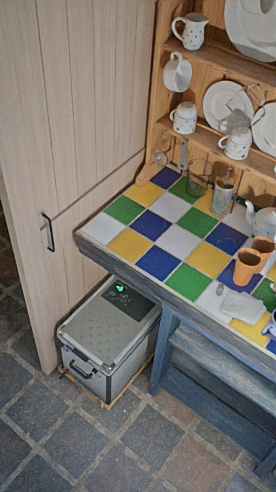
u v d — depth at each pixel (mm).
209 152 1739
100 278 2333
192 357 1840
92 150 1685
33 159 1443
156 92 1710
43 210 1627
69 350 2151
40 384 2377
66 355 2225
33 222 1596
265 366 1530
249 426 2107
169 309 1727
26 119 1328
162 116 1843
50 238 1737
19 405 2303
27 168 1425
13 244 1618
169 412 2310
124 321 2145
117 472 2120
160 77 1679
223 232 1839
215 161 1930
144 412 2303
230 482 2110
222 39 1584
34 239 1654
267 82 1435
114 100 1637
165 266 1719
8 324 2595
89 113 1556
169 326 1807
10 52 1148
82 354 2060
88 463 2140
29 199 1512
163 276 1688
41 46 1235
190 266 1723
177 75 1642
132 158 1942
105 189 1887
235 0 1450
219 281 1684
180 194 1972
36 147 1426
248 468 2152
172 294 1638
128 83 1653
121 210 1898
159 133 1897
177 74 1641
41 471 2111
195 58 1534
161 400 2346
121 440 2213
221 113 1752
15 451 2163
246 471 2144
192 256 1754
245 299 1613
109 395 2189
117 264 1741
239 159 1689
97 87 1520
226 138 1766
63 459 2148
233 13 1477
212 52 1545
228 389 2218
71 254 1958
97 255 1806
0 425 2237
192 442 2218
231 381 1777
